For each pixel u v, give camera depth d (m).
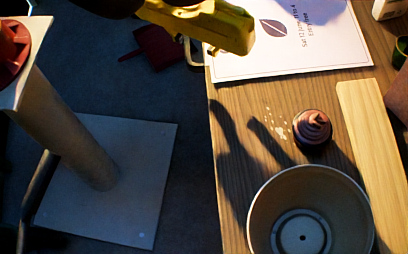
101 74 1.787
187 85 1.719
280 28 0.707
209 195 1.515
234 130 0.638
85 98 1.743
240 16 0.519
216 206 1.495
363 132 0.595
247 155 0.619
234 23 0.523
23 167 1.633
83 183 1.566
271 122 0.638
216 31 0.560
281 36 0.700
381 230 0.530
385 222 0.534
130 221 1.487
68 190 1.559
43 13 1.997
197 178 1.547
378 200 0.549
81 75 1.796
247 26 0.531
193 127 1.636
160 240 1.460
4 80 0.756
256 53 0.689
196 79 1.728
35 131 0.999
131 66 1.788
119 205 1.516
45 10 2.005
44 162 0.570
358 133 0.595
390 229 0.529
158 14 0.592
